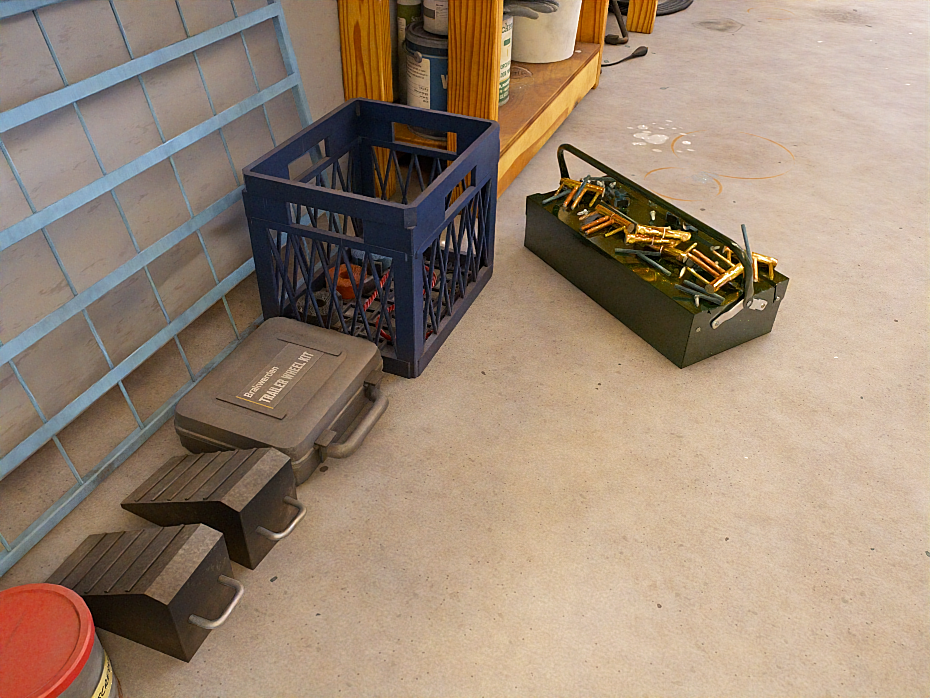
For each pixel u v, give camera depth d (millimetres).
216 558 793
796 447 1055
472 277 1306
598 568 891
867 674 794
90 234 1012
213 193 1223
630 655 805
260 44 1240
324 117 1223
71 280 1002
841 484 1002
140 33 1007
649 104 2090
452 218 1122
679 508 965
